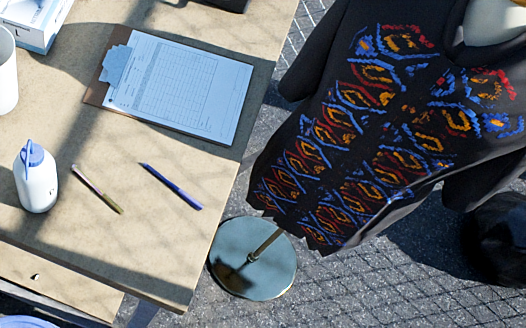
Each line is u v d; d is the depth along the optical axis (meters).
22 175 0.854
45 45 1.089
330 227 1.157
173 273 0.946
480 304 1.757
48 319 1.661
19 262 1.551
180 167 1.030
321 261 1.786
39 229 0.964
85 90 1.088
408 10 0.776
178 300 0.927
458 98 0.768
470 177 0.900
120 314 1.680
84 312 1.512
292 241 1.809
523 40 0.709
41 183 0.865
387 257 1.805
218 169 1.033
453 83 0.760
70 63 1.113
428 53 0.765
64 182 1.004
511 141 0.781
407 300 1.749
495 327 1.729
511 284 1.732
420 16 0.767
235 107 1.087
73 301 1.515
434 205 1.893
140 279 0.938
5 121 1.049
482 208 1.773
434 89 0.777
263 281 1.737
